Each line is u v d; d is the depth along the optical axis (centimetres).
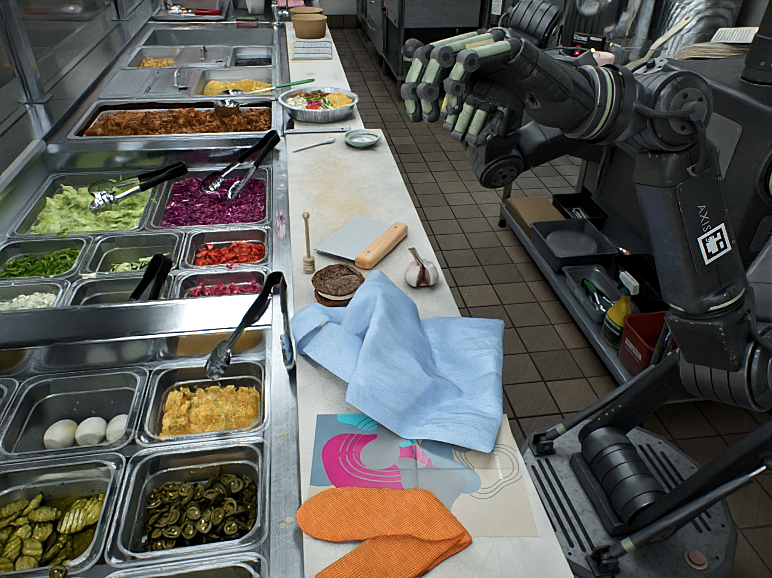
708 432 196.5
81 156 147.6
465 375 79.0
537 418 199.9
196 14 282.6
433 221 315.2
